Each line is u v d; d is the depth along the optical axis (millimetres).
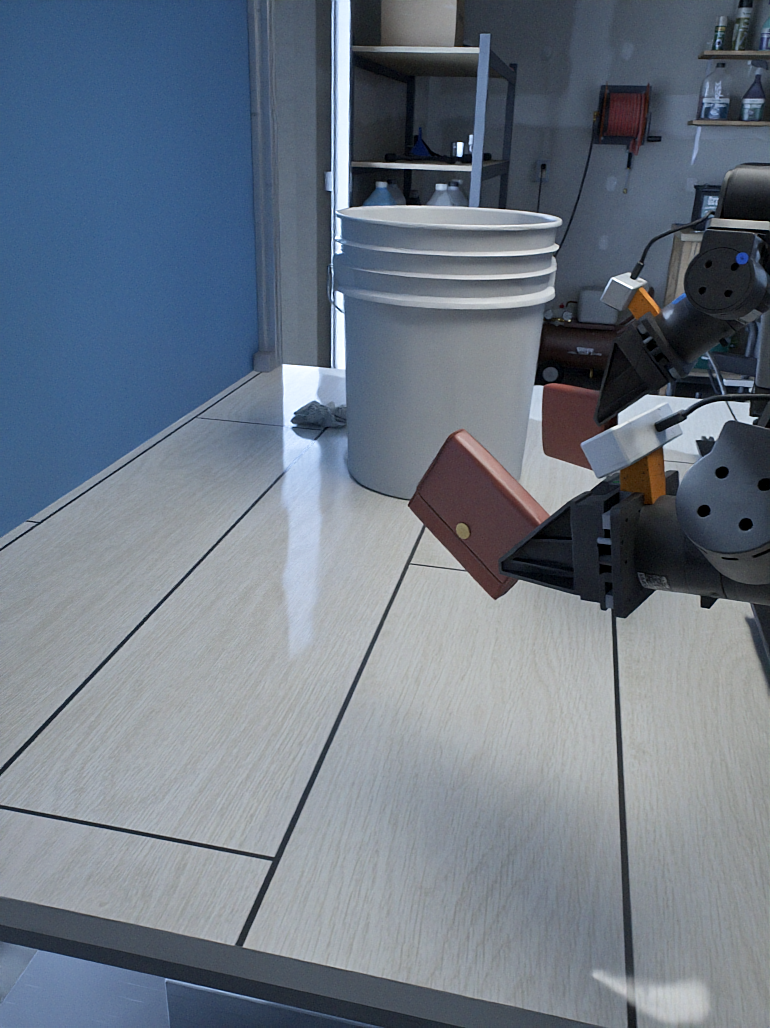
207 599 923
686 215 4623
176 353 1454
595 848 614
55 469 1143
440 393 1115
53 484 1142
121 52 1189
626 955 535
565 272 4862
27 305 1046
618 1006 503
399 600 934
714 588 522
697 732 739
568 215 4743
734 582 511
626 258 4767
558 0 4367
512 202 4777
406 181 4150
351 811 640
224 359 1659
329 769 682
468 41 4519
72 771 671
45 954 1155
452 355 1093
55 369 1118
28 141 1015
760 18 4224
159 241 1353
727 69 4332
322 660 823
